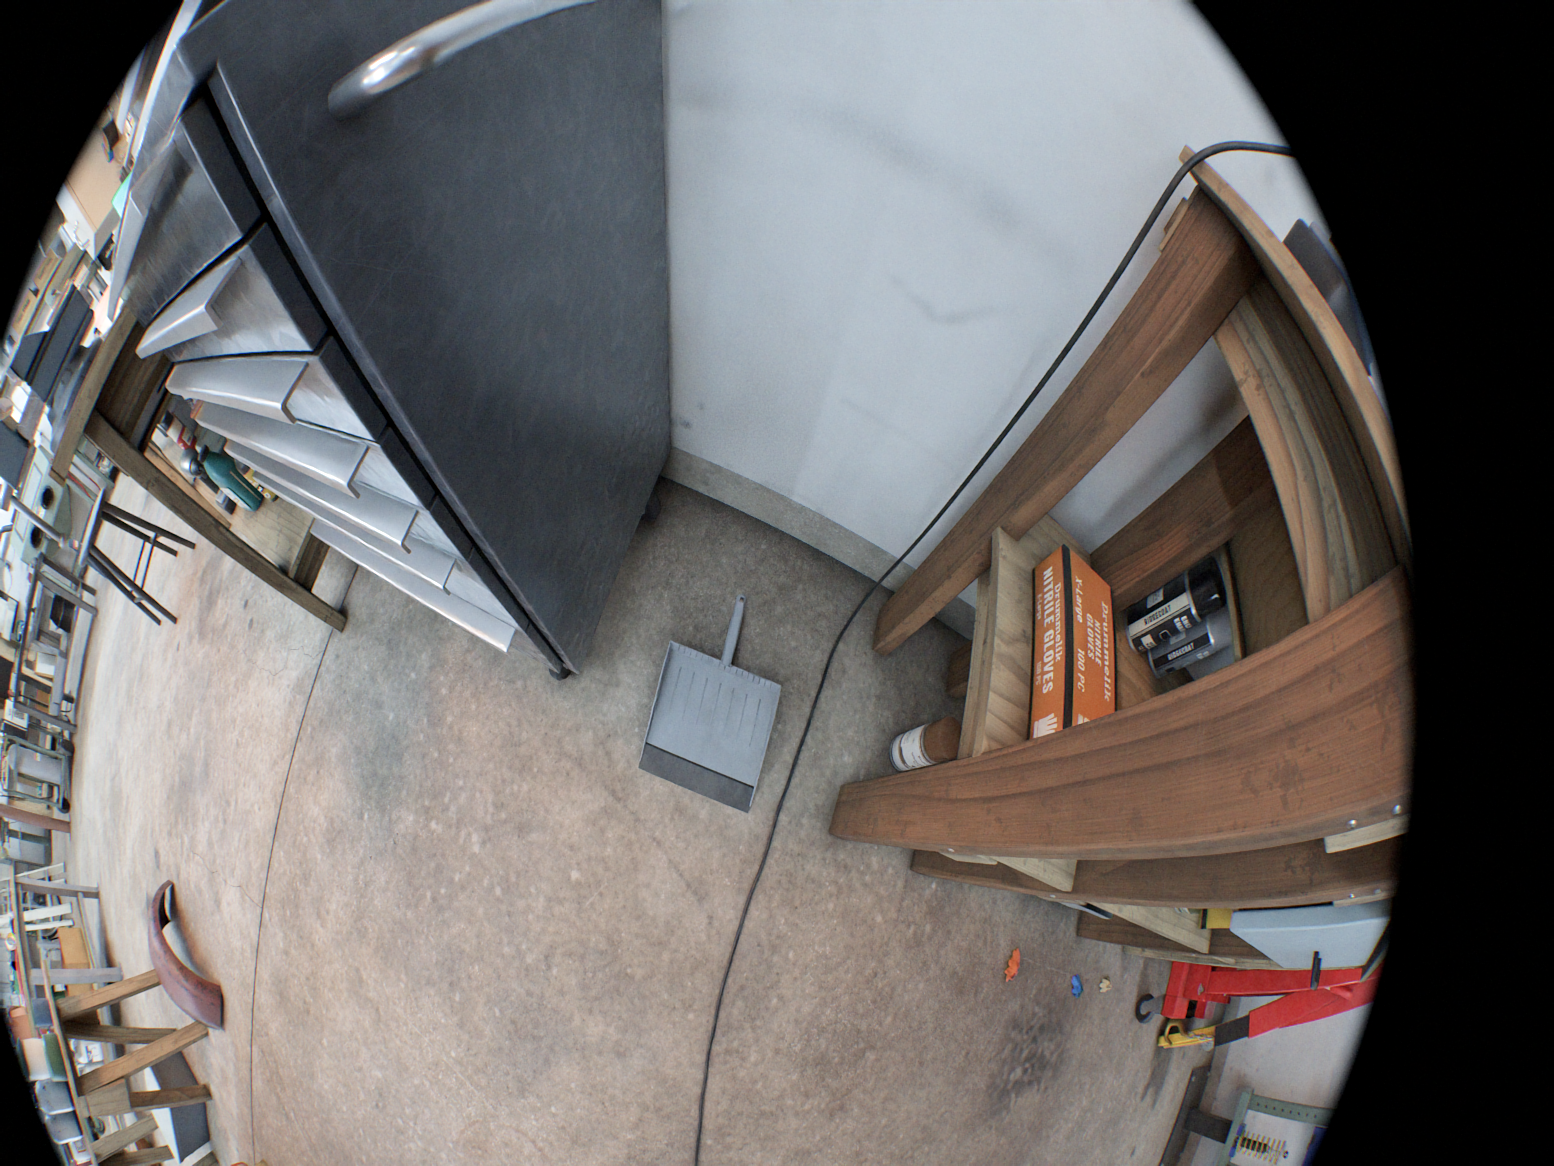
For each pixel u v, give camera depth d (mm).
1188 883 182
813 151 309
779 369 611
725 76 263
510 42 122
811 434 695
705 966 777
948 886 804
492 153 174
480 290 234
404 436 242
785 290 488
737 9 189
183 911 683
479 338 257
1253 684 80
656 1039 742
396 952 754
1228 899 124
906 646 918
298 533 703
